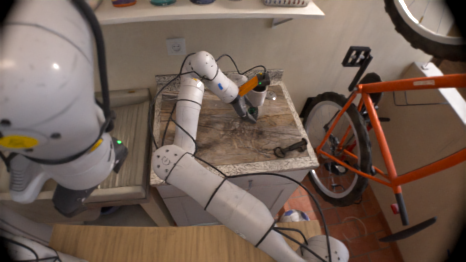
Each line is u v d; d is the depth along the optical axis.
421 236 1.246
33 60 0.076
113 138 0.318
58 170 0.175
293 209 1.510
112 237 0.716
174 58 1.023
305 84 1.286
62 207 0.257
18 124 0.078
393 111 1.455
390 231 1.517
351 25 1.003
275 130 0.966
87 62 0.106
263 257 0.711
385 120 1.434
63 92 0.088
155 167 0.519
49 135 0.094
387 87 0.789
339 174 1.857
